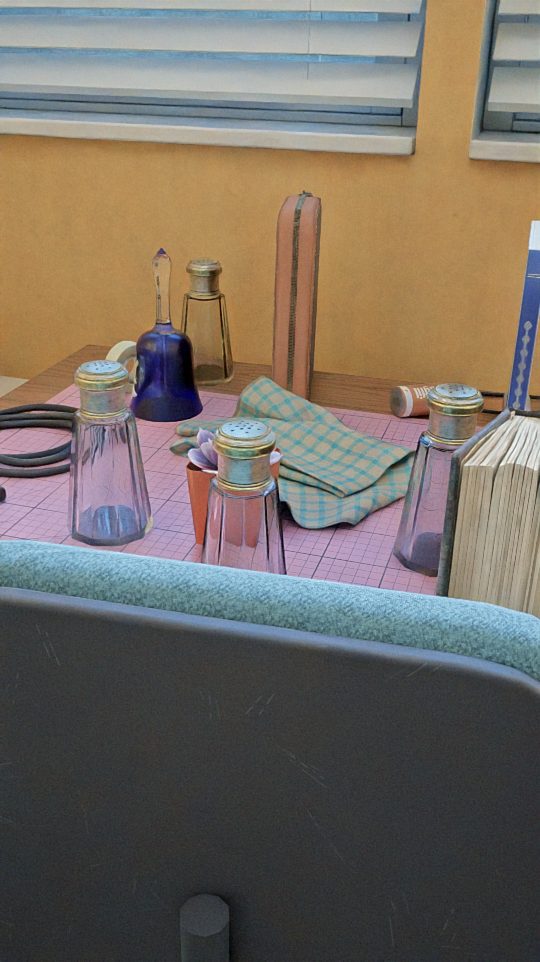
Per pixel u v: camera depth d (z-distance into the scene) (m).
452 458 0.531
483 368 1.114
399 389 0.971
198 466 0.701
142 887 0.456
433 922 0.421
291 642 0.377
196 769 0.415
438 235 1.067
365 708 0.380
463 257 1.068
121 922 0.470
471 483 0.536
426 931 0.425
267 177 1.098
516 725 0.367
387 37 1.039
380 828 0.405
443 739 0.378
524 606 0.558
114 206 1.169
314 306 0.948
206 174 1.118
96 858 0.455
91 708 0.415
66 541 0.730
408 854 0.408
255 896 0.441
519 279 1.060
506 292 1.070
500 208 1.035
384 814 0.401
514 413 0.592
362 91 1.058
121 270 1.202
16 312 1.274
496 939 0.417
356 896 0.425
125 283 1.208
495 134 1.066
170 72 1.126
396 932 0.429
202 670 0.391
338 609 0.389
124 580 0.407
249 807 0.418
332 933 0.439
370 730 0.384
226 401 1.018
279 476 0.842
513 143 0.985
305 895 0.433
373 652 0.371
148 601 0.402
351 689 0.378
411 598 0.393
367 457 0.834
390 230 1.080
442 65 0.994
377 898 0.423
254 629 0.382
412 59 1.105
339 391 1.061
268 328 1.175
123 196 1.160
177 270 1.179
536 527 0.535
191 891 0.449
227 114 1.195
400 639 0.381
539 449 0.560
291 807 0.412
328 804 0.406
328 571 0.696
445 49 0.987
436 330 1.112
